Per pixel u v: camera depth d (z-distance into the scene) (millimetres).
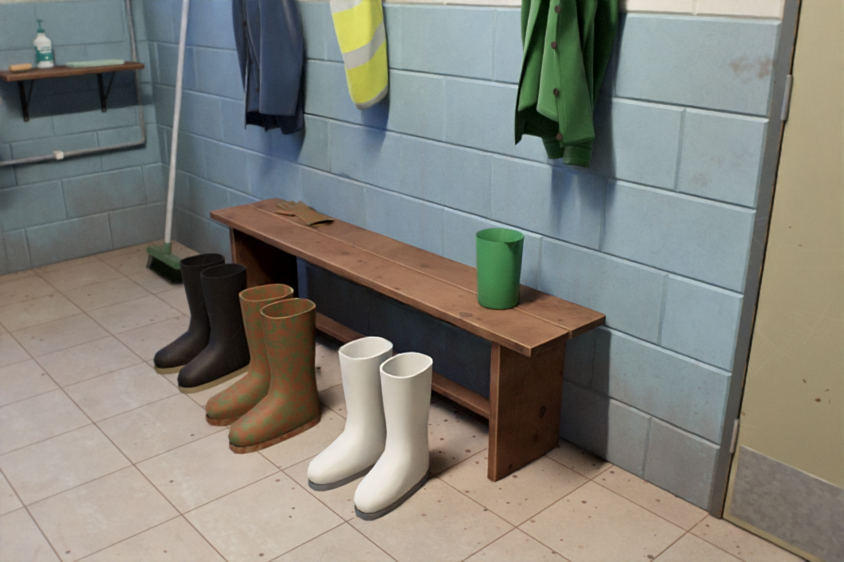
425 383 2037
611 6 1835
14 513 2025
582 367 2231
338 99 2781
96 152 3813
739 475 1928
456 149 2400
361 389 2110
